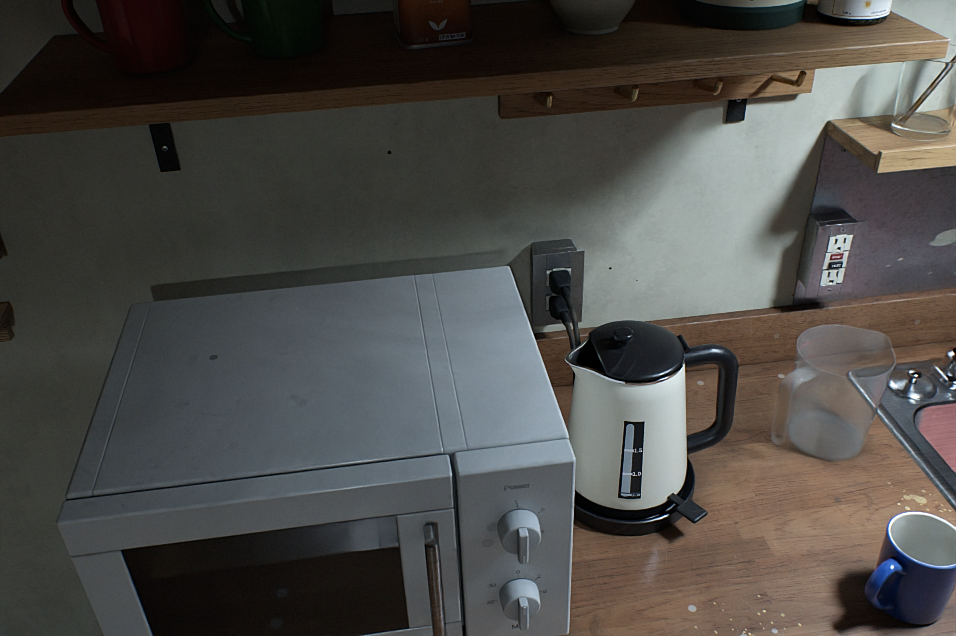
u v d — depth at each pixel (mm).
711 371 1338
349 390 892
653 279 1262
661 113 1124
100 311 1168
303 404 876
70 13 836
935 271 1320
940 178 1231
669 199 1194
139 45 818
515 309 1006
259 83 807
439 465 798
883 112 1167
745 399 1279
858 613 967
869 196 1231
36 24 965
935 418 1267
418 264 1196
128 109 771
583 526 1087
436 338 963
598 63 819
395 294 1043
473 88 804
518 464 796
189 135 1055
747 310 1311
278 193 1111
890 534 935
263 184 1102
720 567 1027
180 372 928
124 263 1135
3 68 985
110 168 1064
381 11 1003
